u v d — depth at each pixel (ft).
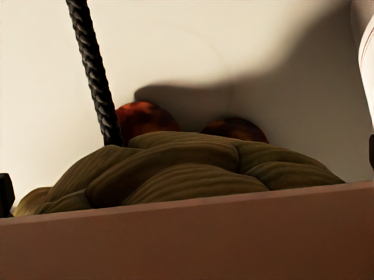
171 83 1.143
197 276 0.328
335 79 1.133
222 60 1.123
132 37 1.108
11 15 1.096
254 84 1.141
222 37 1.105
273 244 0.346
